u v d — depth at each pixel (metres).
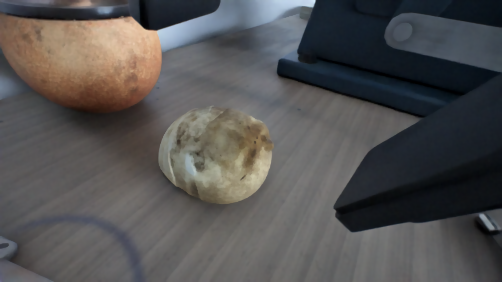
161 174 0.130
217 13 0.382
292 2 0.623
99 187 0.120
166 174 0.104
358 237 0.110
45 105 0.174
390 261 0.102
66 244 0.096
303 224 0.113
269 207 0.119
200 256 0.097
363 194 0.052
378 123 0.198
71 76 0.125
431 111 0.205
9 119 0.157
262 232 0.108
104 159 0.136
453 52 0.174
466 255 0.108
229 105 0.199
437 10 0.171
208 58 0.288
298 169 0.144
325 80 0.238
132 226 0.104
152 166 0.135
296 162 0.149
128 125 0.164
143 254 0.095
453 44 0.171
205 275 0.091
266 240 0.105
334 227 0.113
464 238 0.115
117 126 0.162
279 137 0.169
